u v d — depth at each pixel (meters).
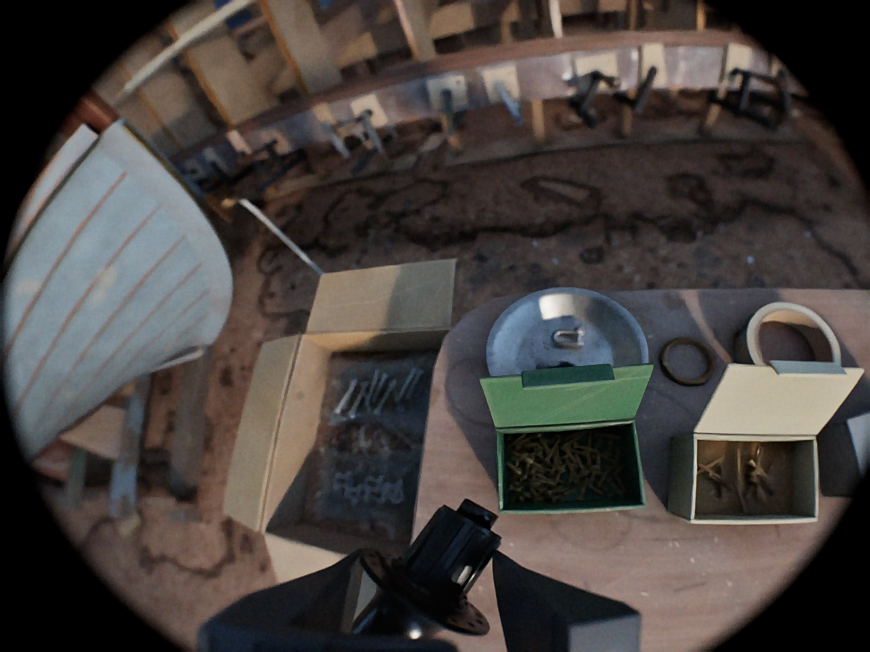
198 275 0.649
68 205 0.349
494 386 0.193
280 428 0.432
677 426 0.237
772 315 0.235
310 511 0.446
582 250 1.197
